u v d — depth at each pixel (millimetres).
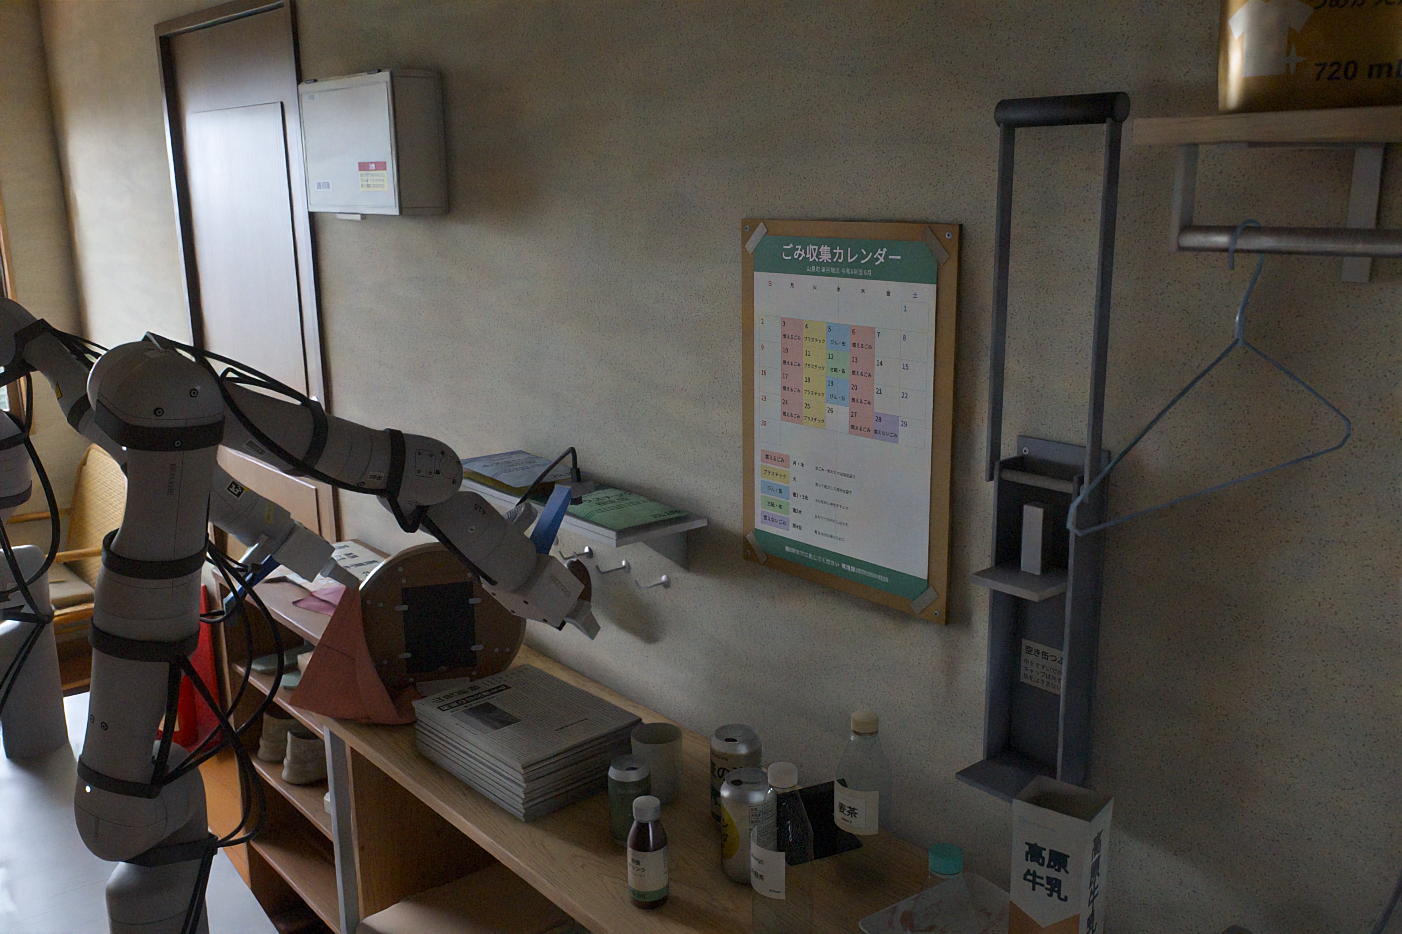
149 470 1085
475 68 2034
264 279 2892
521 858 1517
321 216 2581
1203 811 1227
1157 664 1239
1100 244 1159
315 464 1232
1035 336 1288
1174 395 1179
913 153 1372
